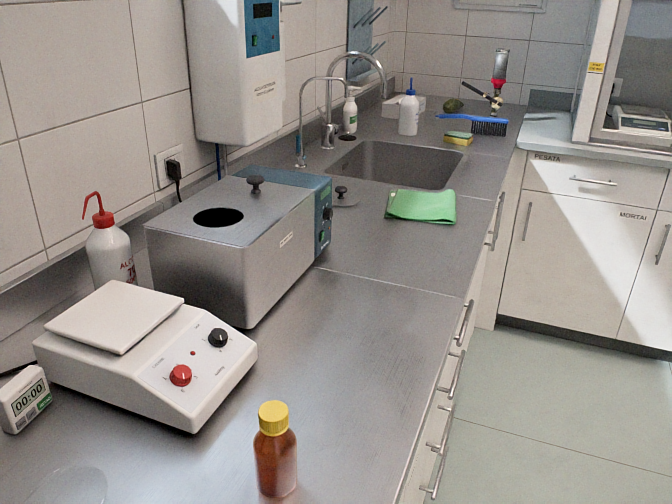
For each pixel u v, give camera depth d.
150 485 0.617
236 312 0.870
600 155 1.908
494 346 2.325
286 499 0.607
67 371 0.724
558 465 1.752
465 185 1.547
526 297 2.290
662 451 1.807
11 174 0.834
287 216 0.926
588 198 2.021
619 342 2.291
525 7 2.396
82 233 0.999
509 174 2.098
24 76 0.821
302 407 0.739
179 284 0.892
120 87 1.019
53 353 0.718
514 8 2.412
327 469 0.646
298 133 1.777
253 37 1.150
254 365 0.816
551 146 1.959
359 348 0.860
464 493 1.650
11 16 0.780
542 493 1.653
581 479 1.701
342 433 0.698
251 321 0.874
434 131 2.082
